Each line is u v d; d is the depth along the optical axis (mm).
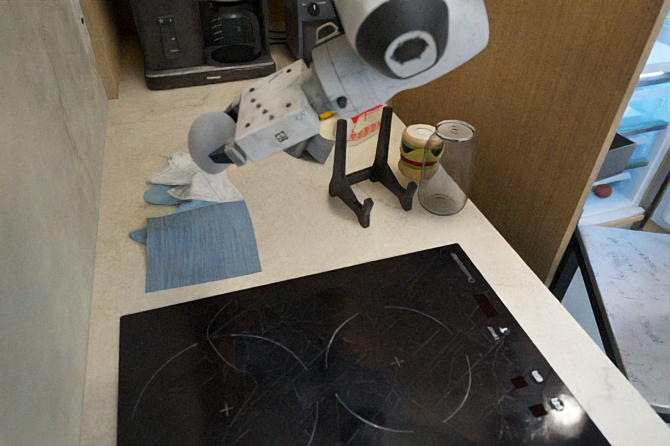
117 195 878
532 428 548
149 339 634
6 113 506
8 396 394
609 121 716
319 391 580
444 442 535
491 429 547
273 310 674
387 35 411
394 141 1038
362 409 563
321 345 630
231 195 873
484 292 705
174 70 1207
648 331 736
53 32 769
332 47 512
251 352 621
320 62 513
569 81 761
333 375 597
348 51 502
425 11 402
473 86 967
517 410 565
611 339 734
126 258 754
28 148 552
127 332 642
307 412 559
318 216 840
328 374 598
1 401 381
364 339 639
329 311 674
